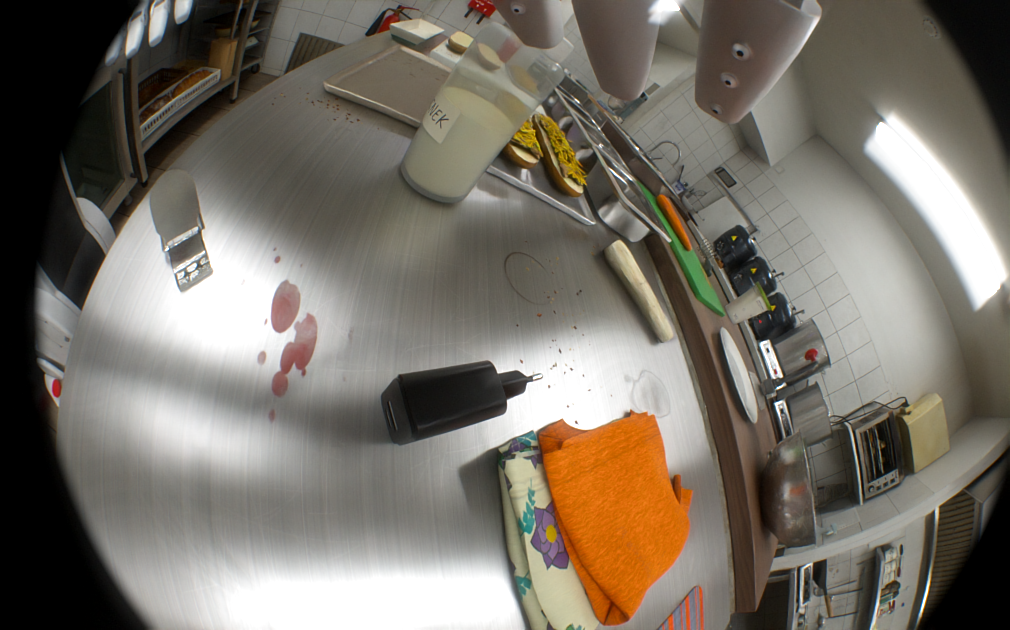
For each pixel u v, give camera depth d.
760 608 0.898
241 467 0.063
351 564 0.073
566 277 0.290
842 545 0.496
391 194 0.188
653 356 0.342
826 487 0.967
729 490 0.316
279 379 0.093
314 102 0.168
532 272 0.256
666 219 0.655
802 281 1.578
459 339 0.173
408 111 0.250
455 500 0.122
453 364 0.162
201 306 0.073
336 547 0.074
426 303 0.169
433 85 0.323
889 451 0.639
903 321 0.803
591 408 0.221
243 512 0.054
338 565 0.069
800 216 1.619
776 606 0.805
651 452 0.218
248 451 0.069
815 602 0.562
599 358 0.261
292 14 0.658
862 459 0.758
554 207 0.357
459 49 0.422
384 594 0.073
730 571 0.250
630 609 0.095
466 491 0.128
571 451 0.164
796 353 1.274
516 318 0.215
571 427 0.193
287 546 0.059
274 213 0.118
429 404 0.100
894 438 0.600
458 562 0.103
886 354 0.903
